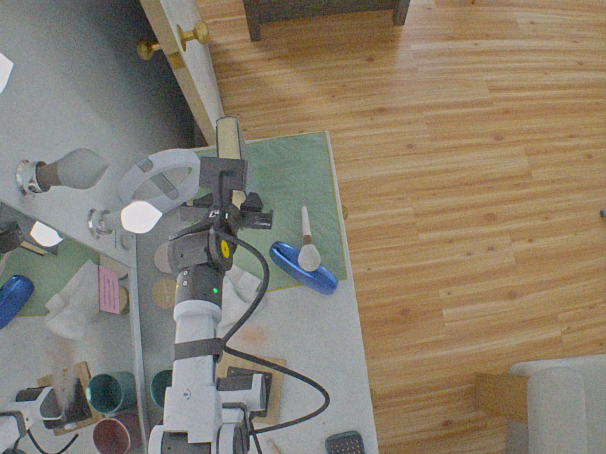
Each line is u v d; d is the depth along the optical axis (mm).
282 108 1882
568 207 1743
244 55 1964
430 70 1931
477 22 2016
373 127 1851
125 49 1011
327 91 1903
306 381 513
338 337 880
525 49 1972
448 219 1735
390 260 1694
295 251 859
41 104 603
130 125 1016
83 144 749
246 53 1967
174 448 416
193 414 430
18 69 537
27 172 478
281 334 884
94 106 809
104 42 874
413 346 1602
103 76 863
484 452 1482
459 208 1747
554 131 1844
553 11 2053
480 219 1733
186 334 490
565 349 1579
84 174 481
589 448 1075
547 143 1827
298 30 2001
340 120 1862
